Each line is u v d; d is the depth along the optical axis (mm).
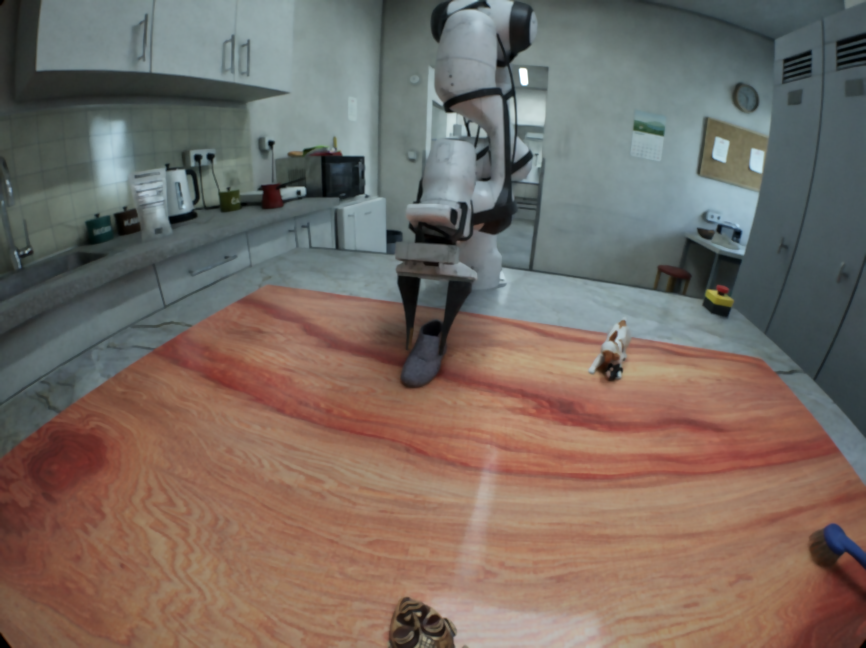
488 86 492
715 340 663
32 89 435
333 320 683
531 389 500
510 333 662
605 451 381
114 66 583
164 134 1069
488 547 273
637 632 183
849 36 301
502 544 276
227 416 406
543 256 3136
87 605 143
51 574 148
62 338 509
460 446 394
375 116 2895
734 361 573
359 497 320
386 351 585
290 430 399
